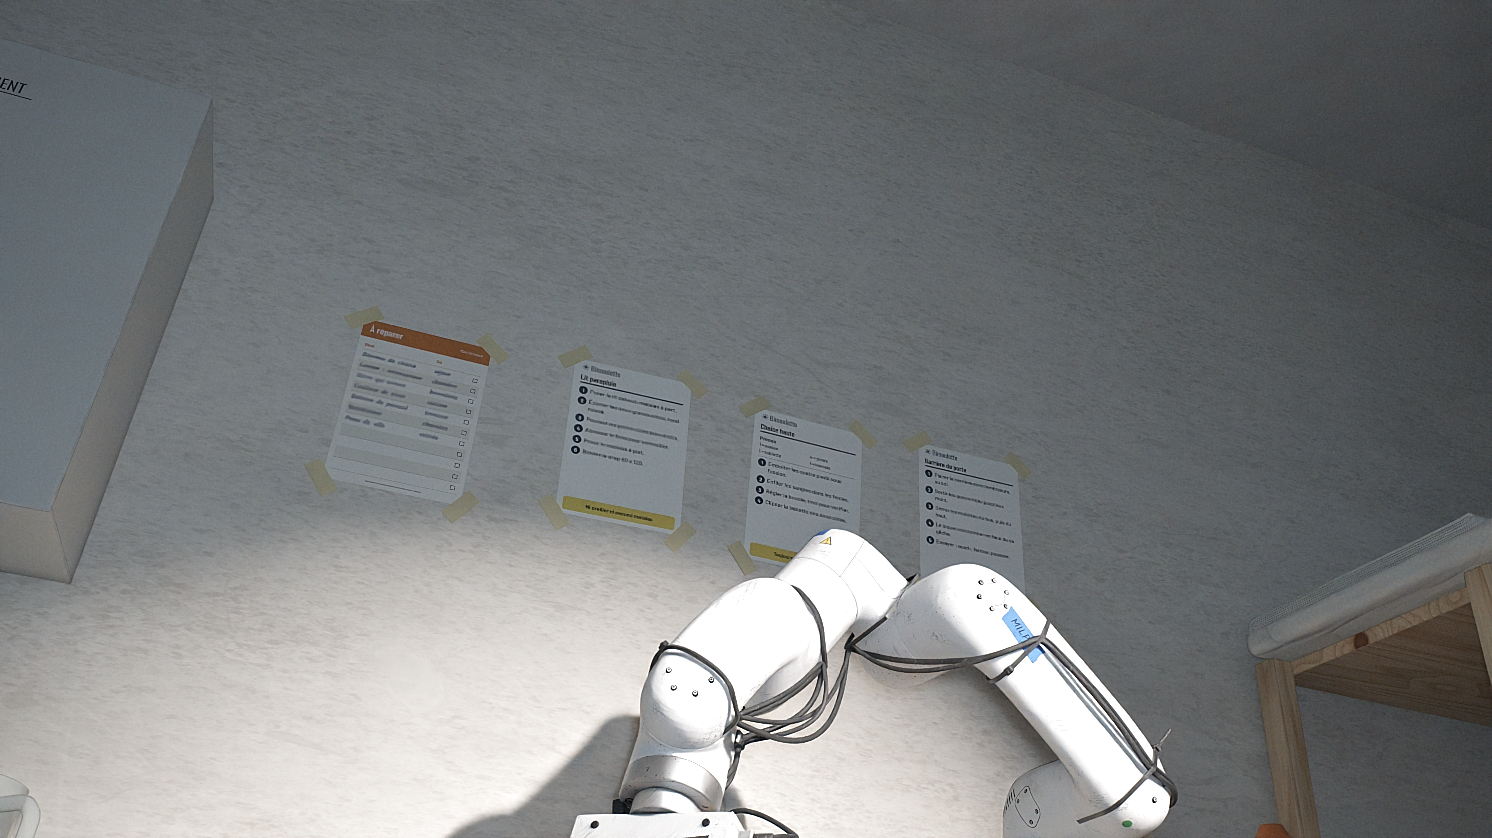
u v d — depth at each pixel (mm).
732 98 1882
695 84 1868
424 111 1666
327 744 1250
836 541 1107
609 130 1766
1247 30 2071
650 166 1761
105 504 1284
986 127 2058
